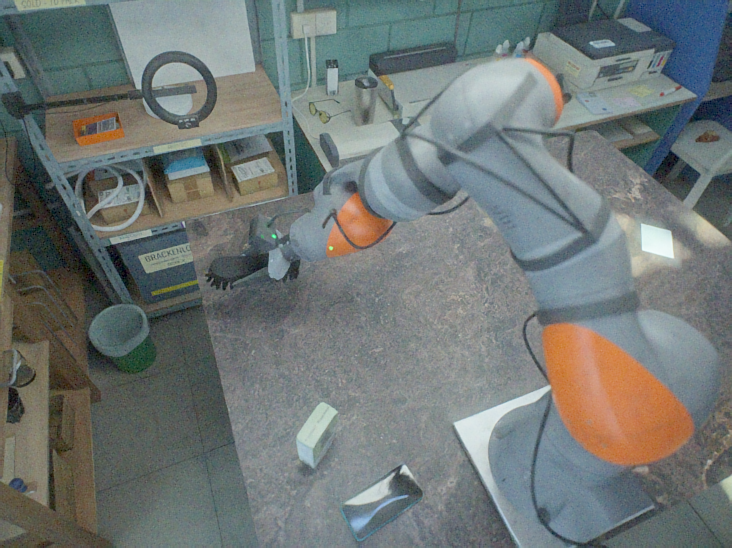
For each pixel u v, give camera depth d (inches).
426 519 34.59
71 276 84.44
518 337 45.09
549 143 66.06
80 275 84.66
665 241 54.22
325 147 66.49
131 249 71.76
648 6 89.57
